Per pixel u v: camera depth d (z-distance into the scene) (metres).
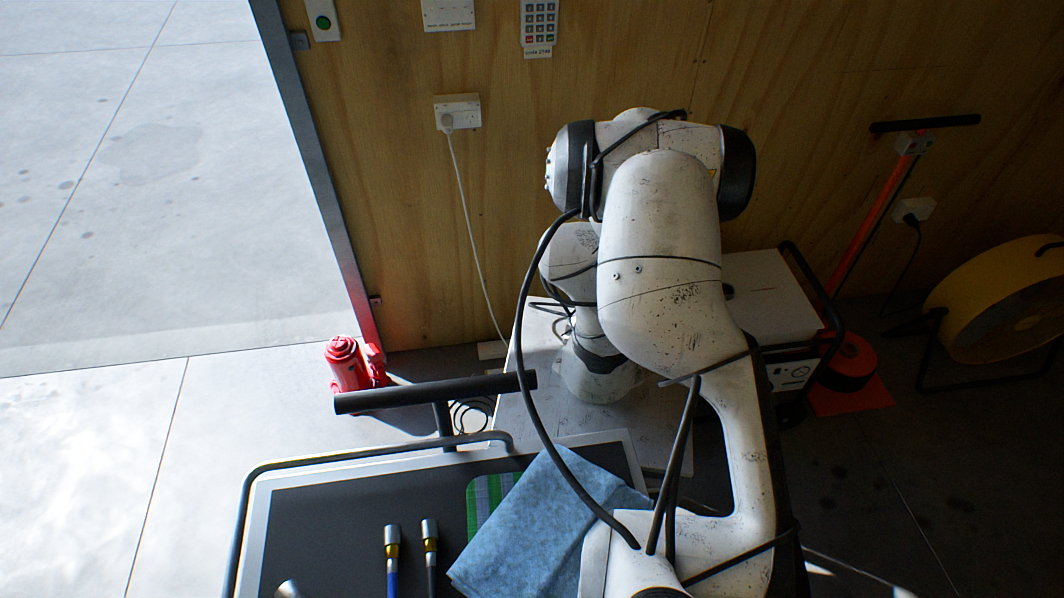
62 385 2.166
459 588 0.828
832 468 1.984
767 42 1.535
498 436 0.941
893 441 2.052
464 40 1.408
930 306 2.087
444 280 2.015
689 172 0.507
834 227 2.123
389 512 0.914
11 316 2.373
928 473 1.976
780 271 1.905
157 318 2.374
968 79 1.724
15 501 1.884
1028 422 2.106
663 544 0.466
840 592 1.732
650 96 1.601
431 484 0.944
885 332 2.279
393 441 2.033
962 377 2.228
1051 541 1.834
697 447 2.030
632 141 0.587
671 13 1.437
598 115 1.621
